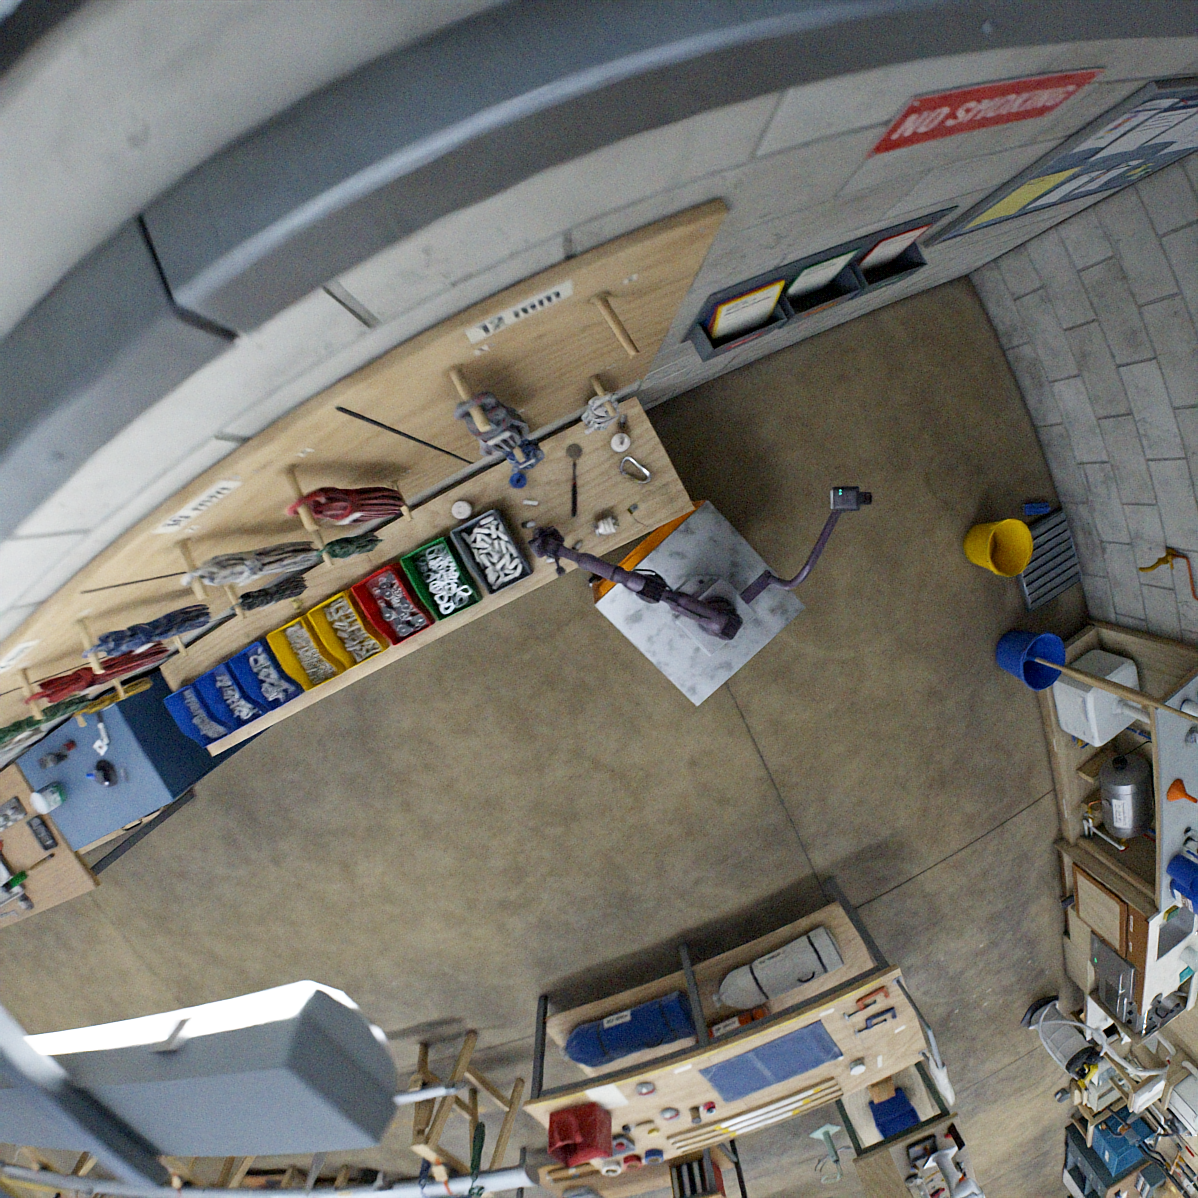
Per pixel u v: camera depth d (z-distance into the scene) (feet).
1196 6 0.626
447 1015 9.946
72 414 0.830
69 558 1.922
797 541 8.352
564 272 1.932
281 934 9.569
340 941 9.582
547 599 8.456
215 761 6.730
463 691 8.688
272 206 0.739
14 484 0.879
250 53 0.561
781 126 1.467
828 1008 6.932
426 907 9.416
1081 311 5.889
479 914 9.447
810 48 0.770
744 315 3.810
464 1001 9.865
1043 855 9.571
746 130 1.433
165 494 2.008
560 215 1.581
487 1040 10.093
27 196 0.541
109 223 0.710
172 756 6.041
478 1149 7.540
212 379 1.456
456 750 8.861
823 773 9.039
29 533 1.530
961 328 7.756
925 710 8.882
